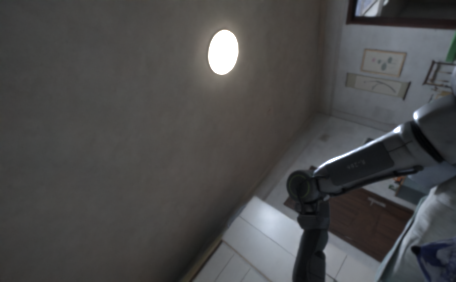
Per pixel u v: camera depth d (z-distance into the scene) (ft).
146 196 8.980
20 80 5.291
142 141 7.960
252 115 12.235
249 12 9.439
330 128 17.026
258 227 11.376
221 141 11.111
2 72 5.058
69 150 6.469
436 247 1.753
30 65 5.317
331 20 13.475
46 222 6.758
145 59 7.040
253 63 10.750
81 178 6.974
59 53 5.589
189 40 7.890
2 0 4.718
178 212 10.705
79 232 7.575
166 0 6.903
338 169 1.542
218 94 9.802
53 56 5.533
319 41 14.521
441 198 2.379
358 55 13.769
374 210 12.786
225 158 11.864
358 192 13.577
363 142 15.435
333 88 16.114
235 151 12.300
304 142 16.715
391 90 13.899
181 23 7.476
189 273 11.127
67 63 5.757
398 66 12.852
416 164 1.278
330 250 10.115
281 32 11.452
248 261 10.518
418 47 11.831
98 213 7.794
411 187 12.016
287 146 16.750
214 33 8.540
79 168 6.827
